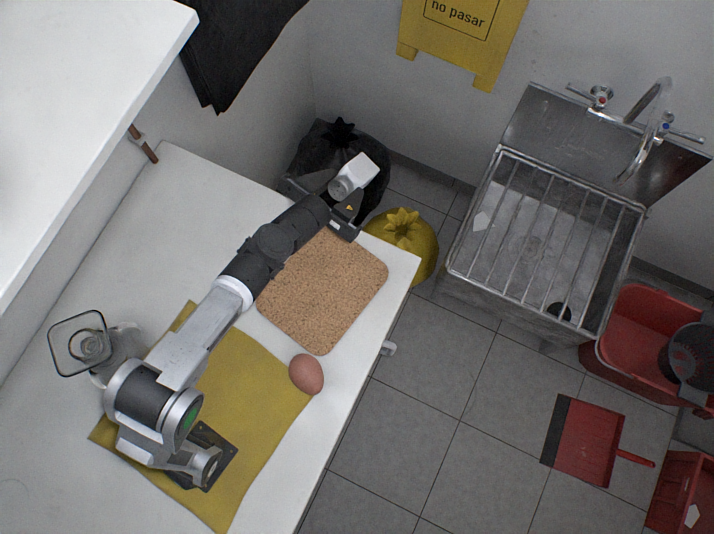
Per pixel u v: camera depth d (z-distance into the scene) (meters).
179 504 0.983
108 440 1.009
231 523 0.975
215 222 1.128
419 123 1.842
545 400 1.930
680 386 1.627
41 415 1.021
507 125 1.638
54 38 0.659
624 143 1.462
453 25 1.256
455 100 1.643
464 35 1.267
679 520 1.651
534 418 1.913
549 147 1.622
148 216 1.130
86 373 1.043
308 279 1.094
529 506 1.836
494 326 1.999
